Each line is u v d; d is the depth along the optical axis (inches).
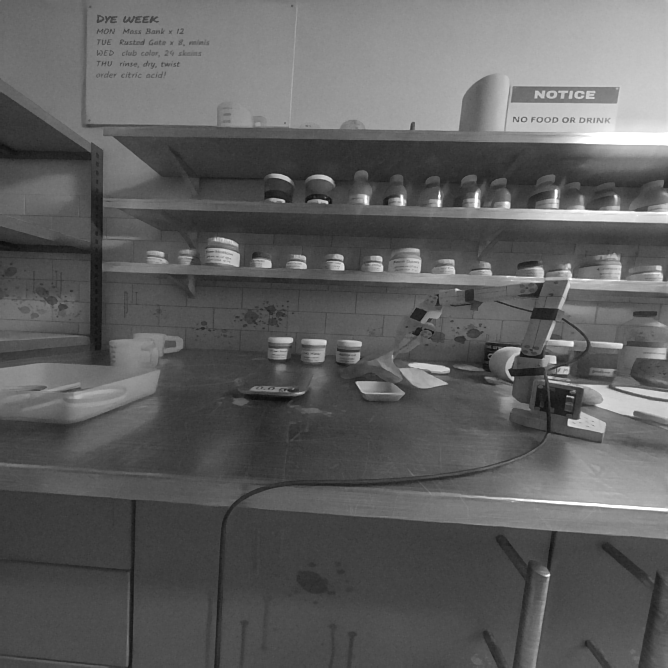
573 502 6.58
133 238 31.94
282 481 6.90
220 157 26.80
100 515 8.83
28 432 8.99
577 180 28.08
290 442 9.10
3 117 26.06
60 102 31.30
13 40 30.99
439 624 8.58
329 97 29.93
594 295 30.09
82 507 8.83
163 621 9.03
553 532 8.28
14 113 25.45
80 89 31.08
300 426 10.50
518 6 28.37
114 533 8.85
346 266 31.09
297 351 32.12
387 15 29.01
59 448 8.05
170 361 23.52
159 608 9.00
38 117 24.66
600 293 28.35
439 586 8.48
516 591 8.38
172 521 8.73
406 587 8.54
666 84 28.32
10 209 32.35
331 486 6.80
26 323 33.44
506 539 8.10
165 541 8.79
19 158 31.61
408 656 8.72
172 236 31.72
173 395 13.76
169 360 24.00
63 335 30.06
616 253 29.65
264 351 32.30
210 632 8.98
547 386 10.57
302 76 29.88
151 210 25.50
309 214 24.78
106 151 31.50
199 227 29.83
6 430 9.06
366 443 9.28
